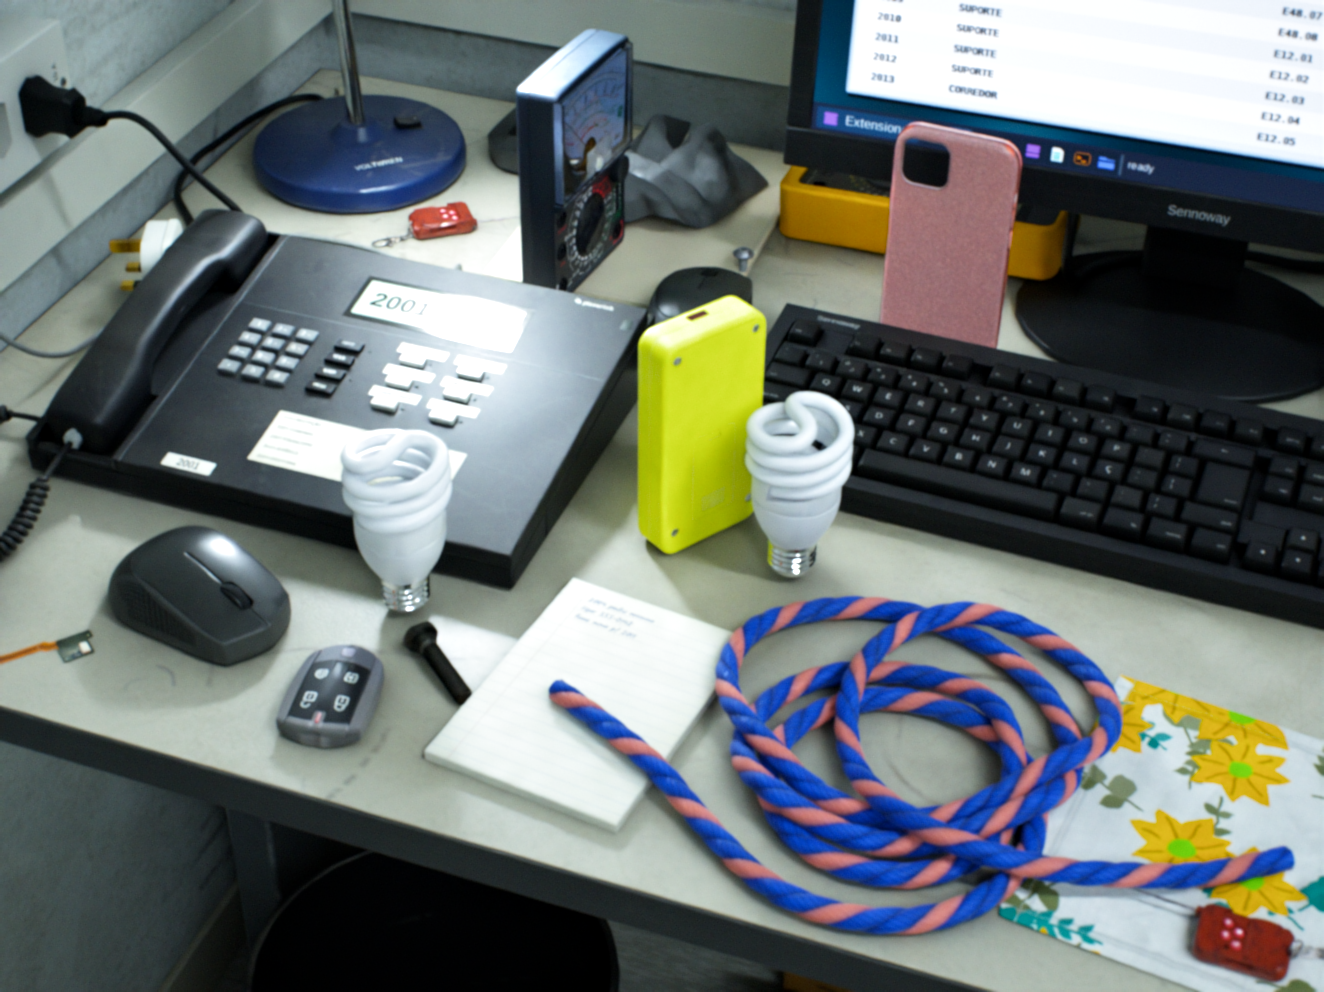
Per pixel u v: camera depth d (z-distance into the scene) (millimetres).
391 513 1022
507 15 1556
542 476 1127
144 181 1438
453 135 1475
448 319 1221
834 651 1071
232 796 1004
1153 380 1260
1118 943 917
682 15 1505
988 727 1011
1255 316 1306
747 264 1368
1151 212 1233
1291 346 1284
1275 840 967
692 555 1132
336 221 1416
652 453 1094
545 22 1548
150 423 1170
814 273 1369
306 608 1093
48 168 1294
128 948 1666
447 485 1036
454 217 1403
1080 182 1238
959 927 925
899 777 999
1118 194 1234
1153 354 1274
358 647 1051
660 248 1383
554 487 1130
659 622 1078
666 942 1868
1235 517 1120
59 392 1163
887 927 913
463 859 969
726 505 1139
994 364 1226
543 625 1075
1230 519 1119
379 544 1041
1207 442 1168
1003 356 1240
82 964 1599
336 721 1007
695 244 1387
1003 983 900
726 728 1025
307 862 1719
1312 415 1246
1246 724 1030
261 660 1060
